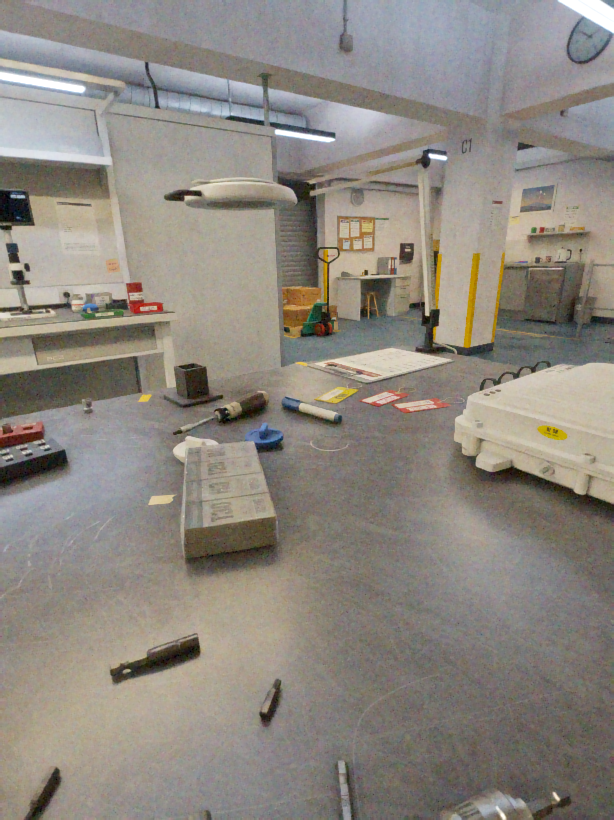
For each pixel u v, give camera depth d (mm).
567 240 7086
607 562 397
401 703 277
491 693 282
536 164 7184
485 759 246
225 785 236
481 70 4002
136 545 436
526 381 648
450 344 5086
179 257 3041
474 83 3995
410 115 4053
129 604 362
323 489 532
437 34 3616
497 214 4586
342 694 284
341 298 8009
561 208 7066
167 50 2678
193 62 2850
